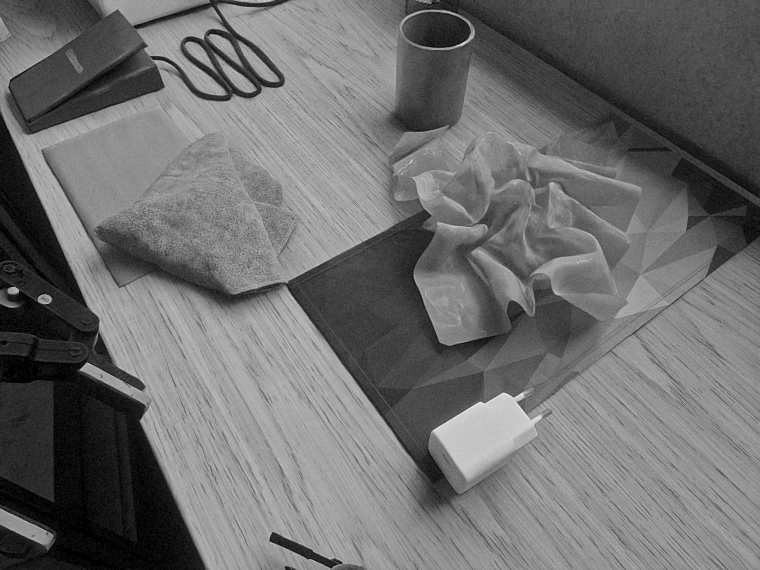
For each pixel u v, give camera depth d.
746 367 0.402
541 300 0.434
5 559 0.809
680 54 0.560
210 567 0.319
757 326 0.424
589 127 0.569
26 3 0.724
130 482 0.928
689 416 0.379
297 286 0.441
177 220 0.440
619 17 0.597
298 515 0.337
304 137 0.560
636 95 0.625
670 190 0.513
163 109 0.586
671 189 0.513
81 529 0.698
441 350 0.406
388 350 0.406
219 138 0.526
